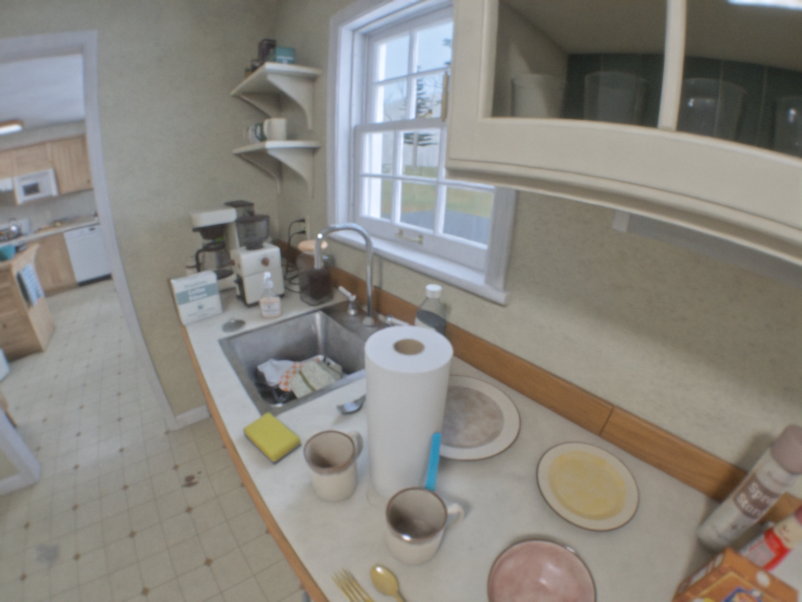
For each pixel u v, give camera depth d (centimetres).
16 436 99.9
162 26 90.8
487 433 64.5
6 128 180.4
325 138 114.3
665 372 51.3
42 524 86.6
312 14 99.6
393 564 39.9
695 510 43.2
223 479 138.9
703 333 44.6
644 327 53.0
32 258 214.6
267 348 102.5
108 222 108.5
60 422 144.4
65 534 87.9
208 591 89.0
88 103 84.4
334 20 89.6
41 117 211.8
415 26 81.8
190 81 110.6
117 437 147.2
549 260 64.9
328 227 82.1
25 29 53.4
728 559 24.6
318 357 116.9
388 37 90.8
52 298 308.9
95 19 70.9
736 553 25.0
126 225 115.8
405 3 72.6
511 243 70.4
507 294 73.2
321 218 131.5
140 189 114.9
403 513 44.9
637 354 55.1
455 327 88.5
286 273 146.0
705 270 42.3
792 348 32.8
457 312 89.0
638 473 53.2
